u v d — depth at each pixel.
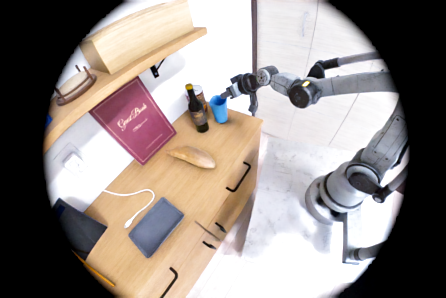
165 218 0.450
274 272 0.950
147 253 0.396
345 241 0.320
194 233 0.511
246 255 0.402
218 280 0.959
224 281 0.952
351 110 0.961
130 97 0.480
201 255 0.699
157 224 0.442
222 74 0.879
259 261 0.389
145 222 0.448
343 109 0.991
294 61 0.953
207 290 0.929
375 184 0.247
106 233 0.440
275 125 1.465
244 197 0.977
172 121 0.713
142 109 0.520
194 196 0.485
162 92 0.606
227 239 1.107
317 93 0.283
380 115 0.859
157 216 0.456
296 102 0.312
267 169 0.544
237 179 0.680
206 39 0.672
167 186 0.516
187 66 0.654
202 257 0.729
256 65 1.130
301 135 1.376
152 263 0.384
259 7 0.816
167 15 0.329
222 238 0.933
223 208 0.679
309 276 0.352
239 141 0.592
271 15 0.819
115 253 0.404
